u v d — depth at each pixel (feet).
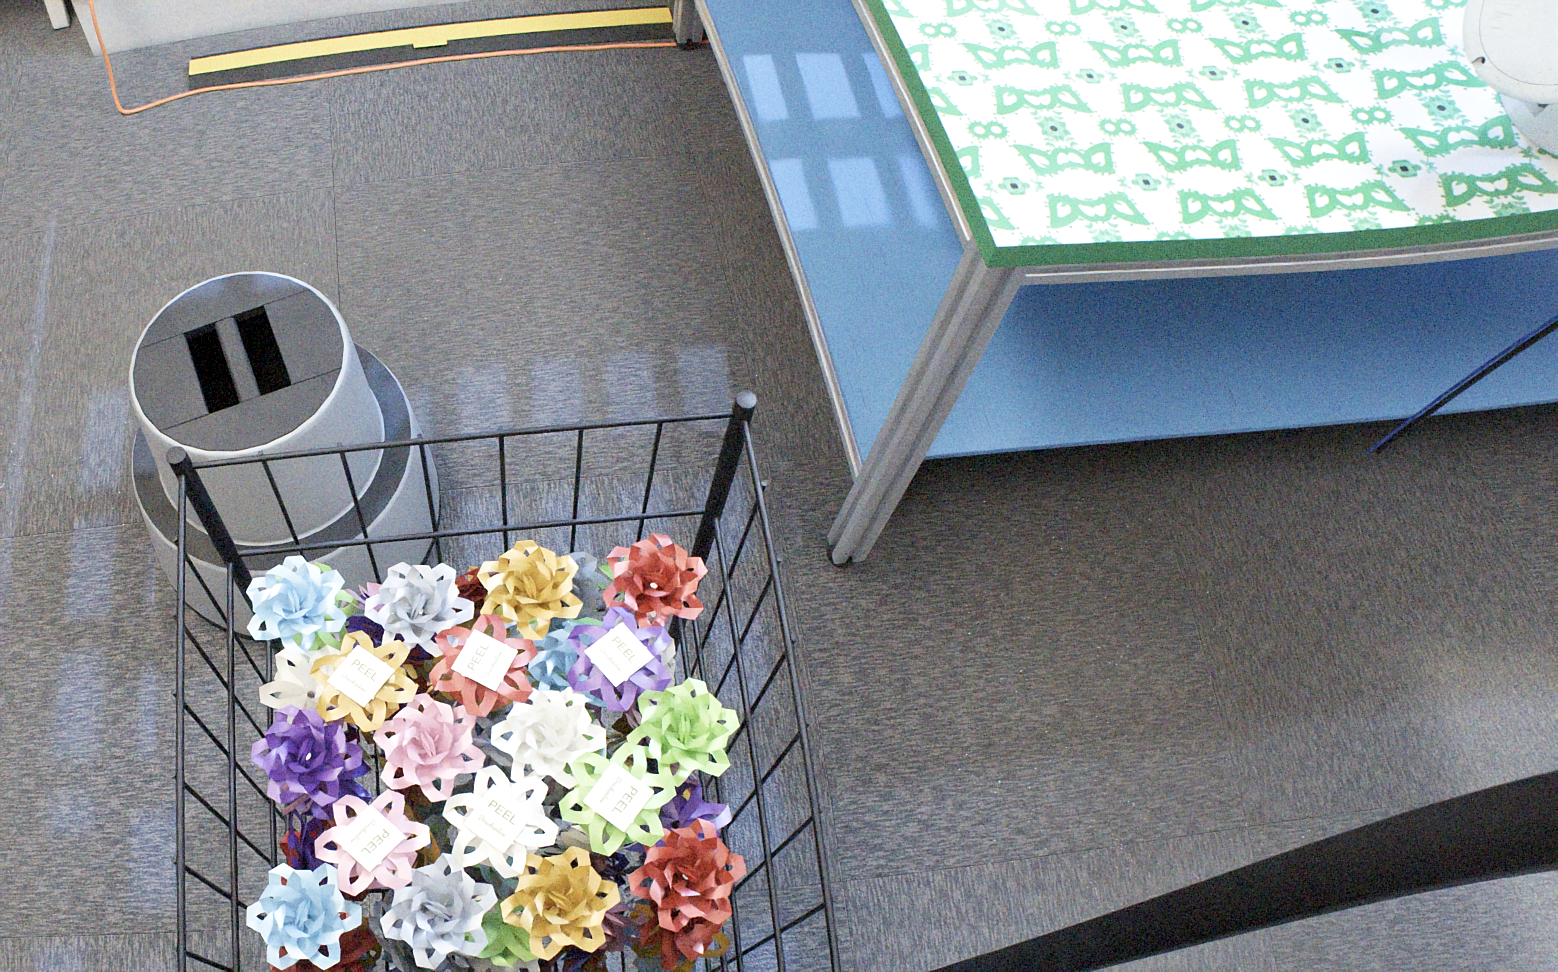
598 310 5.933
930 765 4.916
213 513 3.169
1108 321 4.695
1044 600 5.085
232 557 3.409
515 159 6.356
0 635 5.760
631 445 5.643
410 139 6.507
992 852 4.744
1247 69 3.169
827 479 5.444
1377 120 3.038
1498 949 4.205
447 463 5.742
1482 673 4.611
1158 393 4.544
